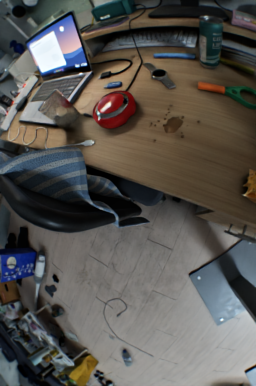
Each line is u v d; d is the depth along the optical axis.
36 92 0.451
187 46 0.276
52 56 0.326
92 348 0.865
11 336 0.969
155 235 0.924
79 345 0.906
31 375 0.635
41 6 0.221
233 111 0.216
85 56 0.301
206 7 0.157
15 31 0.346
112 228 1.026
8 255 0.918
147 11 0.237
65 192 0.183
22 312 1.084
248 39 0.189
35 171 0.163
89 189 0.268
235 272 0.695
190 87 0.254
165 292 0.825
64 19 0.190
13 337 0.926
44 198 0.162
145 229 0.952
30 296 1.190
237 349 0.505
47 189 0.173
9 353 0.777
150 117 0.269
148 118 0.270
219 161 0.213
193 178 0.223
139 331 0.804
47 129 0.374
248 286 0.523
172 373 0.600
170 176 0.236
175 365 0.625
